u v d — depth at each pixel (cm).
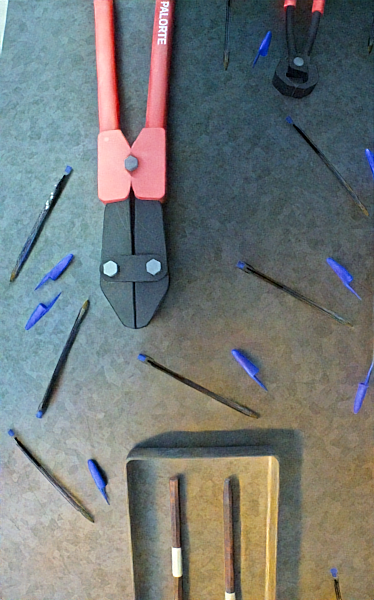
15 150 38.4
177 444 37.8
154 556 37.2
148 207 35.9
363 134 38.5
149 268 34.6
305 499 37.7
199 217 38.2
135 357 37.9
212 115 38.5
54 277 37.3
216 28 38.7
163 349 38.0
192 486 37.4
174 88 38.5
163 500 37.3
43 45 38.6
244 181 38.3
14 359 37.9
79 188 38.3
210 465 37.4
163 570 37.2
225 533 36.4
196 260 38.2
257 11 38.8
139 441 37.8
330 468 37.7
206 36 38.7
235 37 38.7
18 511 37.5
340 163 38.4
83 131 38.4
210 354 38.0
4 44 38.6
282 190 38.3
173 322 38.0
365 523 37.6
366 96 38.6
